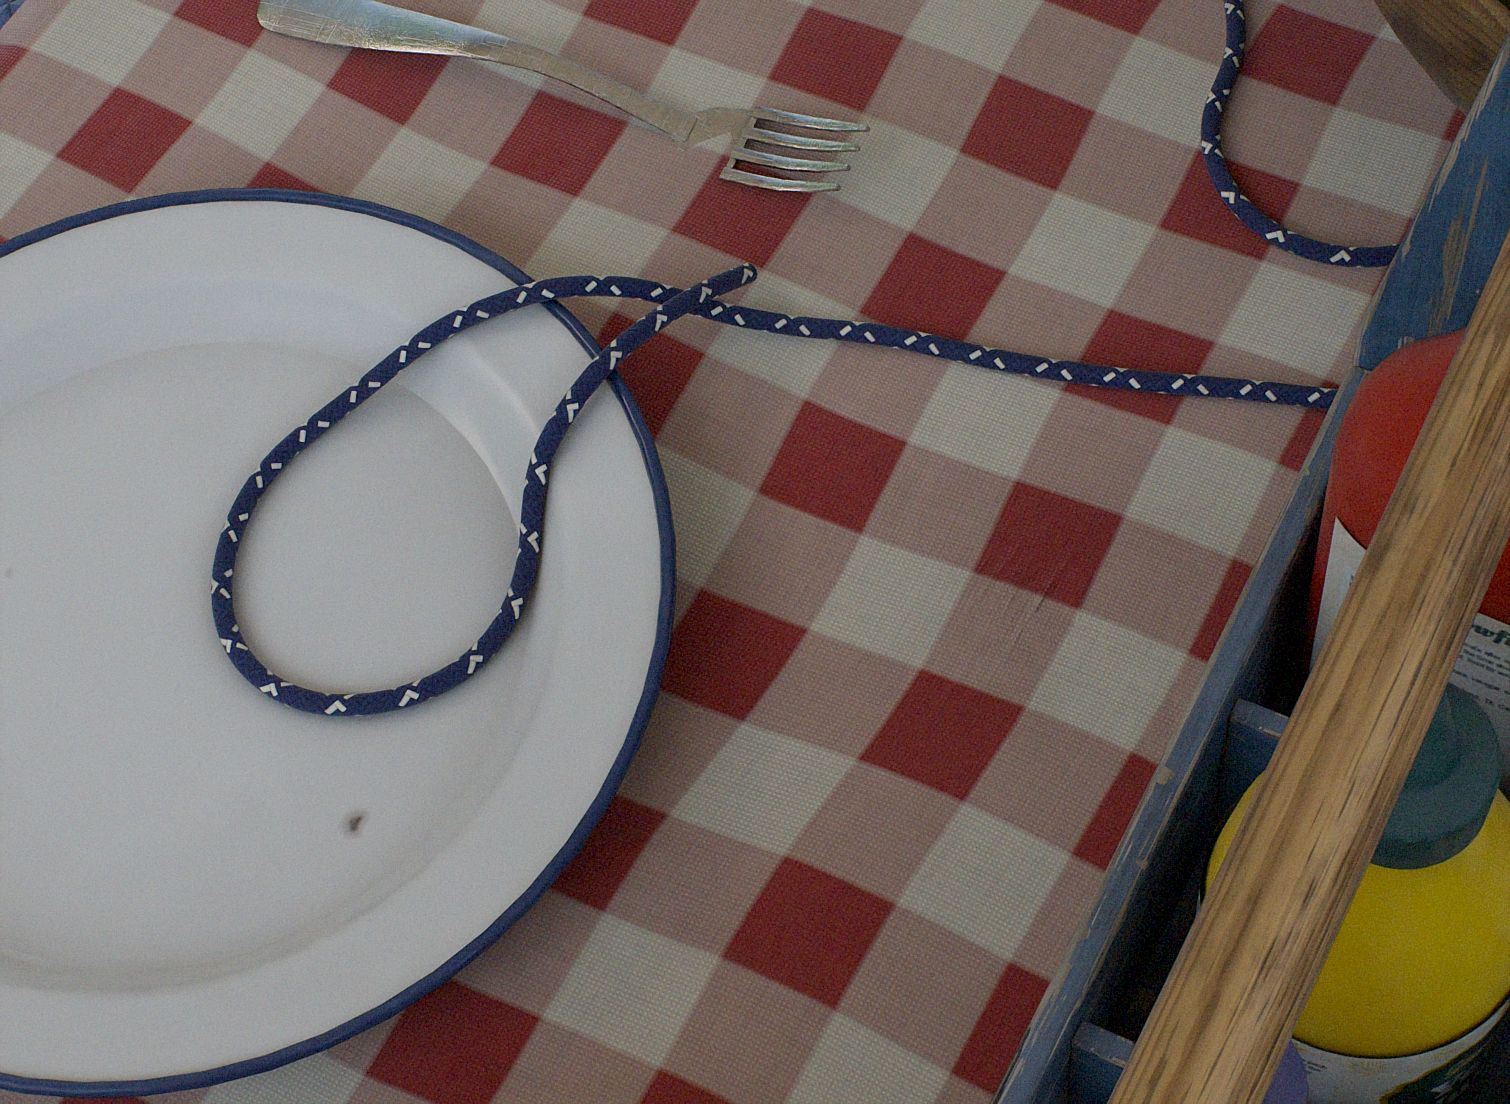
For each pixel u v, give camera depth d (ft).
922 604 2.222
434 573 2.263
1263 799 1.184
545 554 2.237
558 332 2.314
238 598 2.268
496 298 2.311
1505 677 1.792
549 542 2.236
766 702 2.188
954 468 2.288
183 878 2.136
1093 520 2.249
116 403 2.386
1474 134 1.752
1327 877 1.156
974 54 2.525
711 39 2.564
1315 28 2.508
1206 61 2.497
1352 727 1.185
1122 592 2.211
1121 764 2.131
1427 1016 1.651
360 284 2.370
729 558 2.262
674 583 2.168
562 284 2.310
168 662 2.241
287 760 2.183
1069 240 2.402
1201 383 2.289
